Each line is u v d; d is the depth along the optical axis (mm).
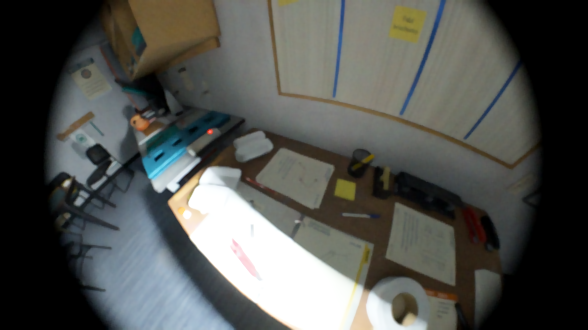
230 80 627
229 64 549
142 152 647
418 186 365
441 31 151
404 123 344
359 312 214
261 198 466
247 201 459
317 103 488
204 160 1098
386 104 344
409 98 294
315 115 532
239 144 697
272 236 372
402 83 280
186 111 1053
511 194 202
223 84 676
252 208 424
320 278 281
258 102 645
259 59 463
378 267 284
